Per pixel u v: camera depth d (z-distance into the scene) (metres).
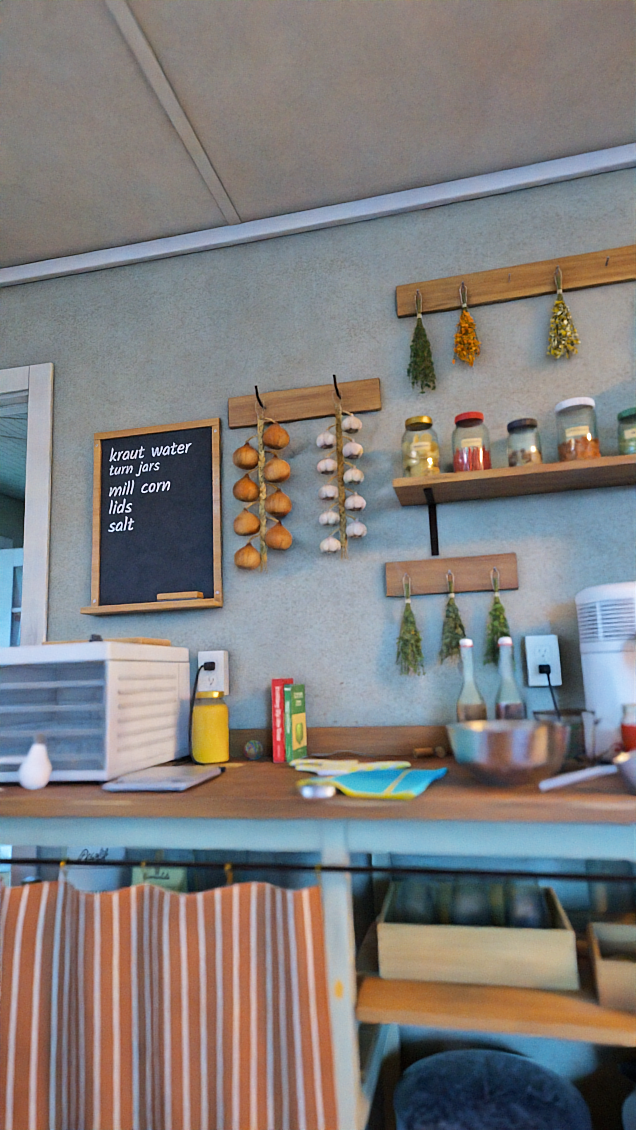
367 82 1.557
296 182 1.855
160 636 1.898
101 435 2.023
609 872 1.554
